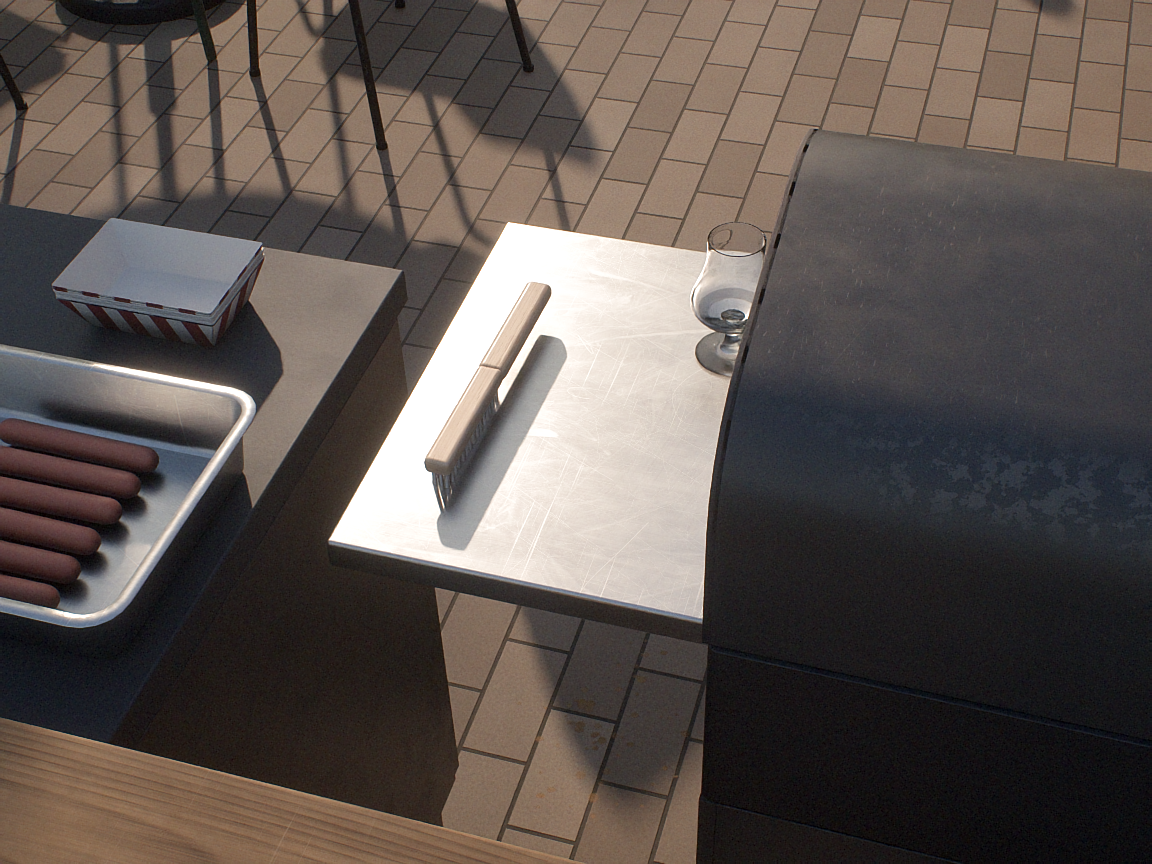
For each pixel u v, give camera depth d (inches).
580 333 56.93
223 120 134.19
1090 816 44.89
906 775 46.17
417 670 69.49
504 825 81.57
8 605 43.55
